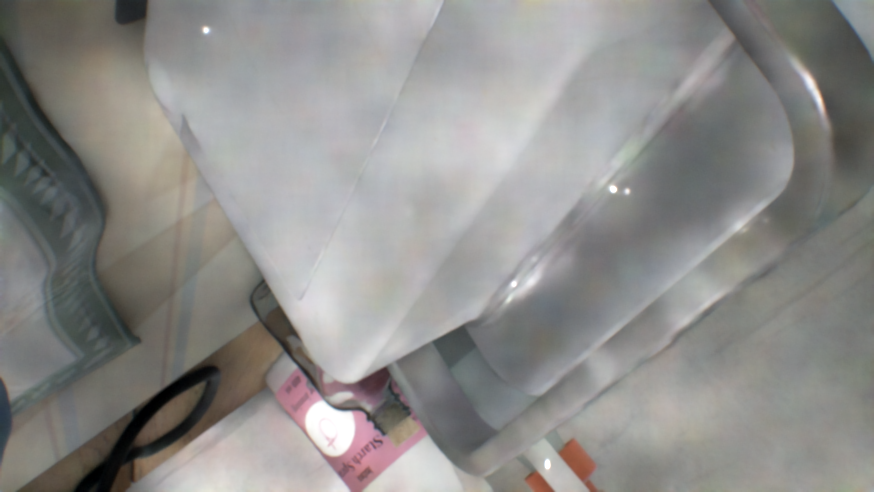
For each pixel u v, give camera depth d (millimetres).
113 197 353
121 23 267
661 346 186
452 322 258
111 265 401
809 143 136
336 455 815
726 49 170
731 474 637
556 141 171
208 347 601
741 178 184
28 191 299
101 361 462
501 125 161
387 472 790
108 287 417
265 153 236
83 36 265
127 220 377
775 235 147
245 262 516
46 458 558
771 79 137
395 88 181
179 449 849
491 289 249
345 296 233
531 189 189
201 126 261
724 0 138
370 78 186
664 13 146
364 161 201
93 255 375
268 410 905
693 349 597
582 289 235
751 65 172
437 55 167
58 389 463
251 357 754
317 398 803
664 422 661
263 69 220
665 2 144
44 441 530
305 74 205
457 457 259
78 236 341
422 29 167
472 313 262
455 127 171
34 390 447
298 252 244
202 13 233
